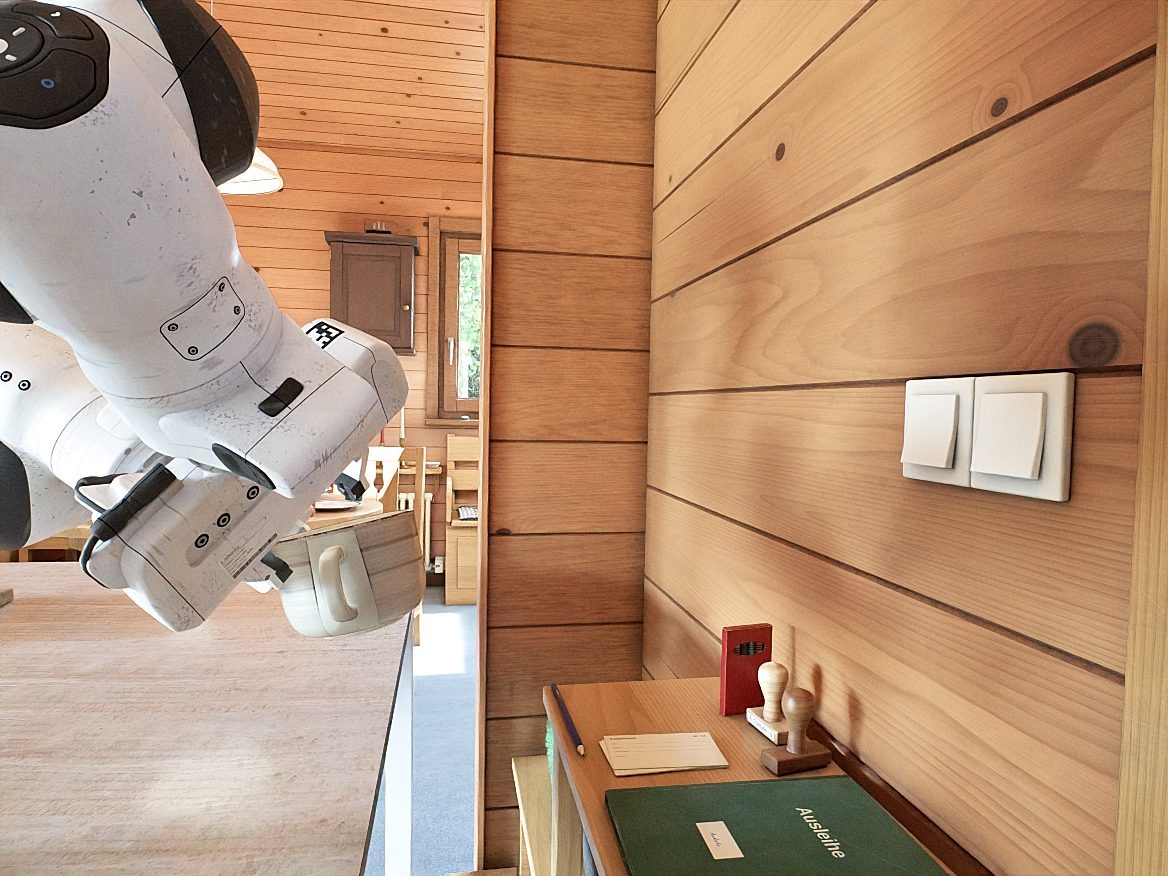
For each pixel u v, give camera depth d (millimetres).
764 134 888
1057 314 455
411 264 3954
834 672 714
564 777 815
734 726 745
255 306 330
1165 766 367
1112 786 412
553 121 1334
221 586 408
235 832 444
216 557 396
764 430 880
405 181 4164
